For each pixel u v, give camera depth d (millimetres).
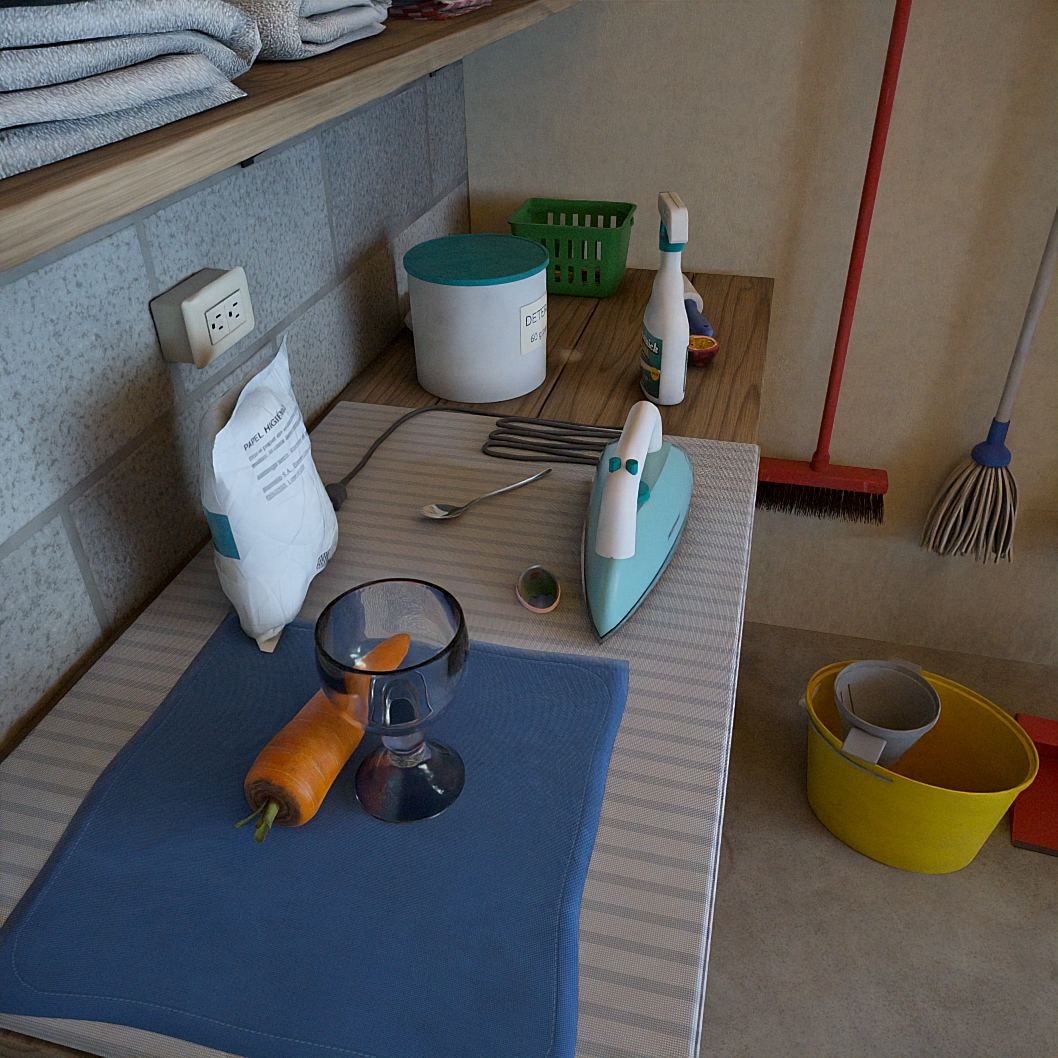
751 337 1502
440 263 1277
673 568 973
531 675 842
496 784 739
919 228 1663
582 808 718
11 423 765
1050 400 1772
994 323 1720
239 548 829
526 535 1027
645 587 924
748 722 1964
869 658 2122
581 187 1771
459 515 1062
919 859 1628
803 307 1791
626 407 1304
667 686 828
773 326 1826
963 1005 1460
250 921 643
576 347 1480
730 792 1812
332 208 1273
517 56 1672
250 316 1010
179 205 945
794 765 1866
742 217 1728
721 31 1571
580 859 680
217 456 768
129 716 808
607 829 702
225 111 522
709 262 1789
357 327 1400
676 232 1180
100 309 851
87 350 841
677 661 855
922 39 1506
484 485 1116
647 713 801
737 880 1651
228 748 775
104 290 853
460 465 1156
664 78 1632
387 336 1516
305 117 574
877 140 1532
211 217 1001
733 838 1724
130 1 462
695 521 1045
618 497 861
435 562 988
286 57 671
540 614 914
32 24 410
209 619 915
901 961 1521
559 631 892
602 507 872
